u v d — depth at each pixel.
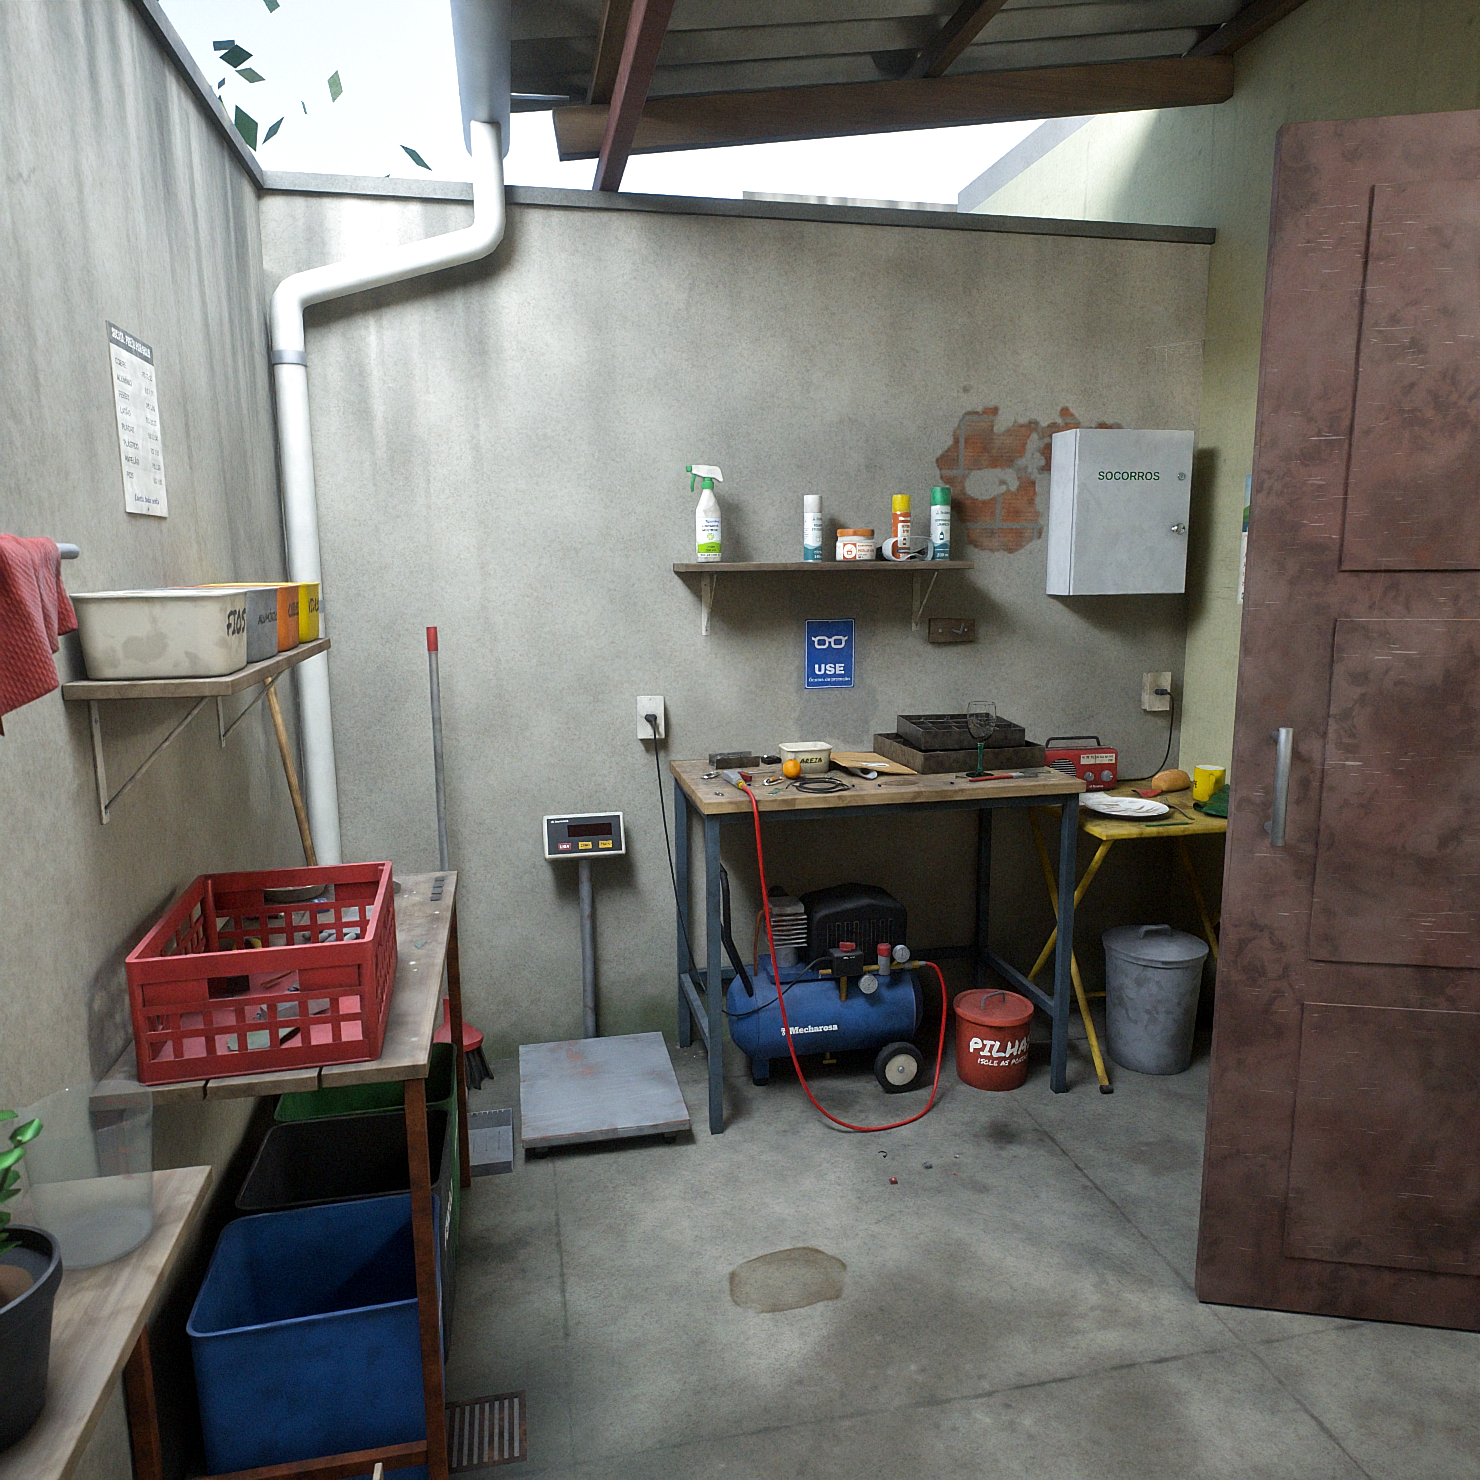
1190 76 2.942
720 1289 2.079
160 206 1.815
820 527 2.902
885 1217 2.302
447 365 2.724
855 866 3.180
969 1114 2.726
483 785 2.915
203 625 1.367
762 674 3.026
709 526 2.799
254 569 2.376
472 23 2.098
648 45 1.956
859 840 3.170
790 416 2.925
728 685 3.011
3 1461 0.825
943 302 2.961
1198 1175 2.448
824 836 3.145
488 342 2.735
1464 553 1.731
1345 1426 1.739
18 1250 0.906
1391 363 1.705
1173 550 3.062
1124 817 2.763
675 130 2.691
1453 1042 1.860
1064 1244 2.206
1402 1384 1.826
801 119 2.749
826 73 2.843
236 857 2.120
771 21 2.485
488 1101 2.813
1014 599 3.147
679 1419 1.765
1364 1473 1.649
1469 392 1.692
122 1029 1.484
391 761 2.854
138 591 1.496
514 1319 2.001
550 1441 1.723
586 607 2.894
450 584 2.812
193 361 1.971
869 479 2.999
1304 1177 1.946
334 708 2.802
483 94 2.415
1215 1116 1.960
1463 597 1.746
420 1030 1.535
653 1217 2.309
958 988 3.318
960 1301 2.039
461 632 2.837
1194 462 3.195
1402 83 2.424
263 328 2.574
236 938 1.752
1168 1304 2.026
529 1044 2.972
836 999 2.794
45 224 1.344
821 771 2.806
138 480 1.637
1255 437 1.786
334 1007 1.419
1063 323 3.042
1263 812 1.857
